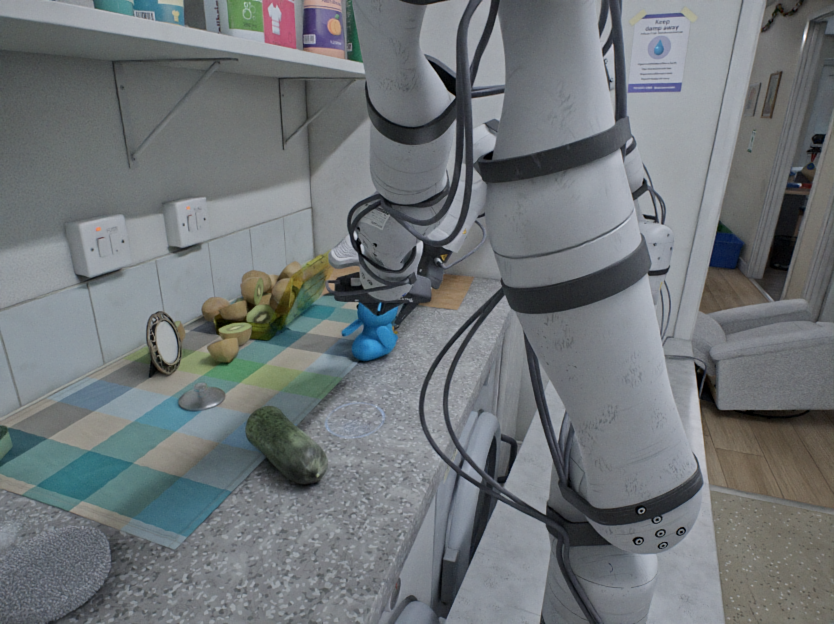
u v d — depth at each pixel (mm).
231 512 584
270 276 1103
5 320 732
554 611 477
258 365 918
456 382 874
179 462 664
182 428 734
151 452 682
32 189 751
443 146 420
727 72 1493
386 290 674
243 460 670
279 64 891
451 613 629
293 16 1025
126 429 729
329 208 1507
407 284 678
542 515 460
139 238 949
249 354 957
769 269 4914
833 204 3198
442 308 1199
